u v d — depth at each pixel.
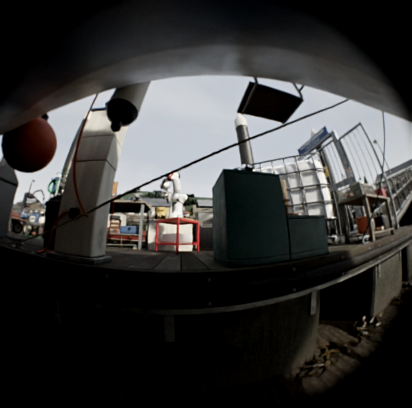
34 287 0.521
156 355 0.602
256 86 0.560
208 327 0.693
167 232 2.431
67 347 0.507
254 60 0.137
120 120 0.488
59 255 0.596
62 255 0.600
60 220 0.663
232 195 0.860
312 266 0.734
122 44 0.074
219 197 0.976
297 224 0.869
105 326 0.938
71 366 0.461
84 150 0.797
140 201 2.460
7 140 0.357
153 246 2.338
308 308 0.778
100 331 0.843
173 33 0.074
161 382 0.540
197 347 0.648
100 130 0.851
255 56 0.123
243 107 0.711
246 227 0.818
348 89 0.167
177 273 0.645
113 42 0.067
